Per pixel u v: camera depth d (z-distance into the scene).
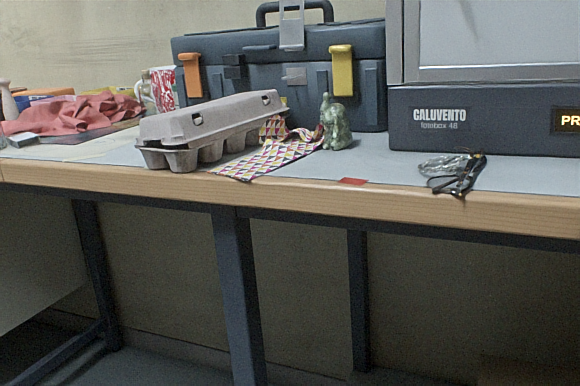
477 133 0.598
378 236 1.260
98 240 1.663
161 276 1.642
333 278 1.358
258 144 0.744
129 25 1.378
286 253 1.398
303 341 1.474
